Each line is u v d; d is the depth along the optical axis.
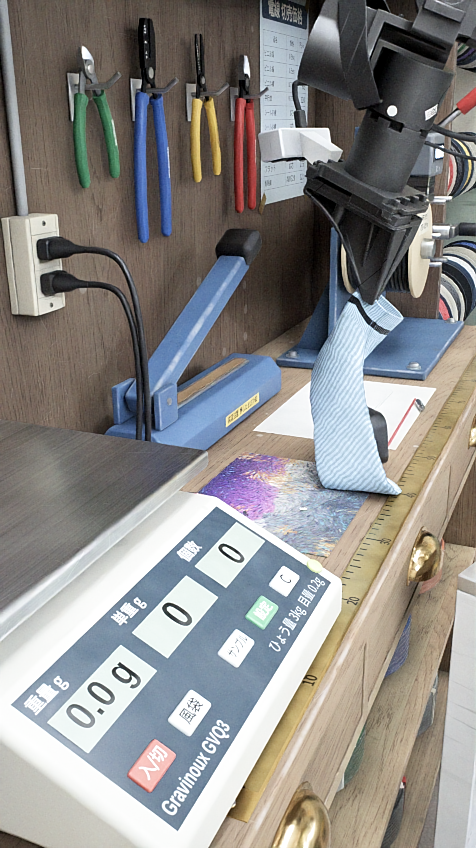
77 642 0.429
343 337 0.778
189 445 0.849
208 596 0.499
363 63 0.657
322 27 0.664
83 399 0.857
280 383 1.083
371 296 0.758
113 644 0.438
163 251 0.975
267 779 0.444
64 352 0.815
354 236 0.747
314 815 0.547
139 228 0.884
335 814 0.953
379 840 0.918
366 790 0.986
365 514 0.745
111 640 0.440
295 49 1.279
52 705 0.392
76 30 0.768
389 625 0.807
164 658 0.445
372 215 0.704
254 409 1.008
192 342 0.883
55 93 0.751
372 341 0.784
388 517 0.736
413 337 1.310
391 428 0.954
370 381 1.131
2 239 0.709
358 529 0.718
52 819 0.376
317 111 1.401
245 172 1.166
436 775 1.404
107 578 0.485
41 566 0.435
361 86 0.671
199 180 0.992
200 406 0.896
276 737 0.473
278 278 1.342
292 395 1.077
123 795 0.369
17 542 0.461
